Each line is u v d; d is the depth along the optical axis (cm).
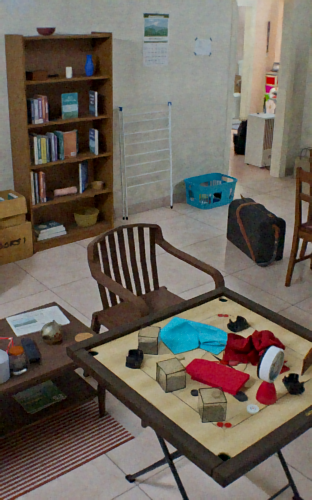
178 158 562.4
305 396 186.3
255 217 441.9
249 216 448.8
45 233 460.6
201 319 232.6
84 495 228.2
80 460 246.3
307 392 188.3
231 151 799.2
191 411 178.8
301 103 660.6
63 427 266.1
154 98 518.2
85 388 272.6
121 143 511.2
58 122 429.4
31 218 442.0
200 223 526.6
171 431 167.2
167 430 167.6
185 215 545.9
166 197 568.1
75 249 464.7
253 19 934.5
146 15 481.1
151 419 172.6
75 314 366.8
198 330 218.7
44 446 253.6
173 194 573.5
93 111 453.0
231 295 248.5
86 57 440.2
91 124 481.6
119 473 240.4
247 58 962.7
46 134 441.2
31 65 427.9
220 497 228.6
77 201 499.0
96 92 444.0
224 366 198.4
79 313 368.2
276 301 388.5
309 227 389.6
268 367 173.9
